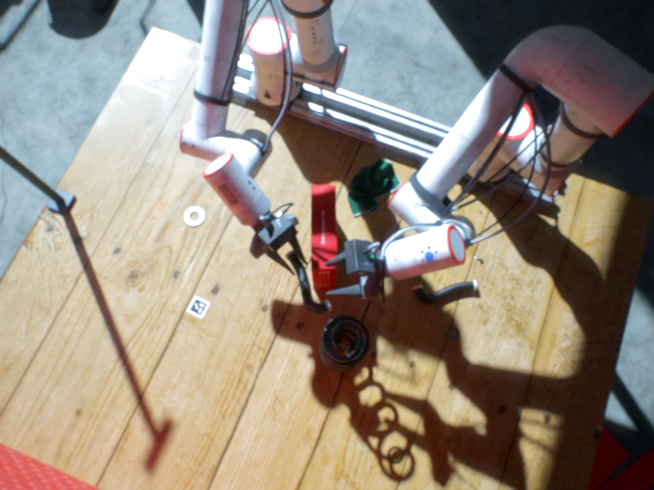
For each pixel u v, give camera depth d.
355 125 1.586
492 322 1.442
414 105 2.498
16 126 2.457
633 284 1.476
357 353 1.146
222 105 1.140
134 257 1.495
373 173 1.542
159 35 1.723
